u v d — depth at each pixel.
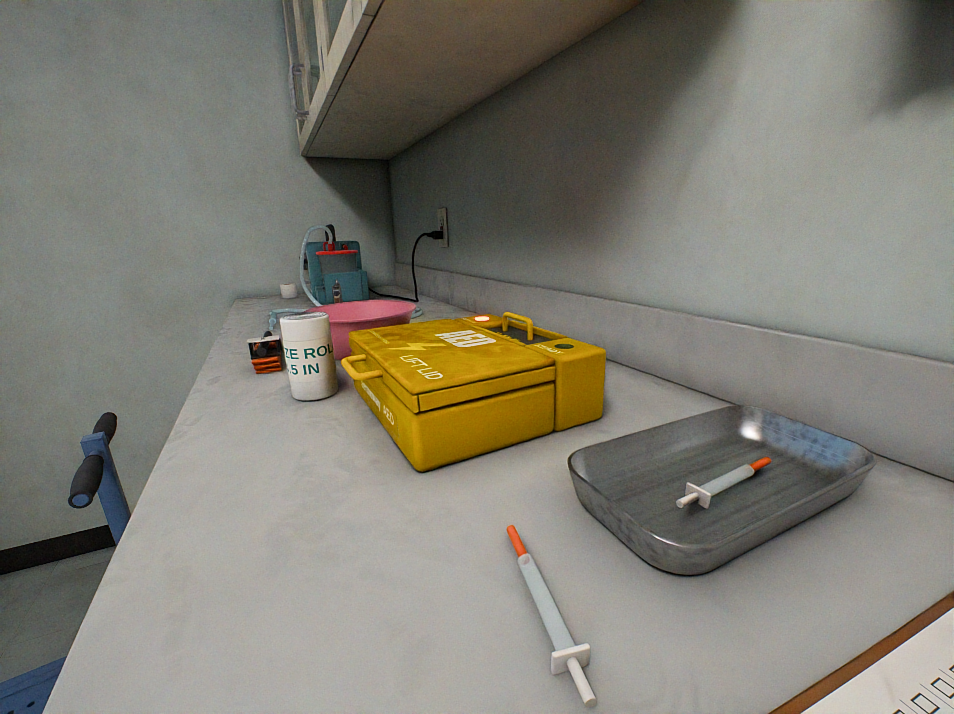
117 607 0.245
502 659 0.212
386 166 1.694
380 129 1.186
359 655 0.216
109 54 1.240
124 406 1.483
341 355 0.731
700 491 0.318
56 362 1.364
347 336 0.705
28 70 1.167
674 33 0.515
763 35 0.427
